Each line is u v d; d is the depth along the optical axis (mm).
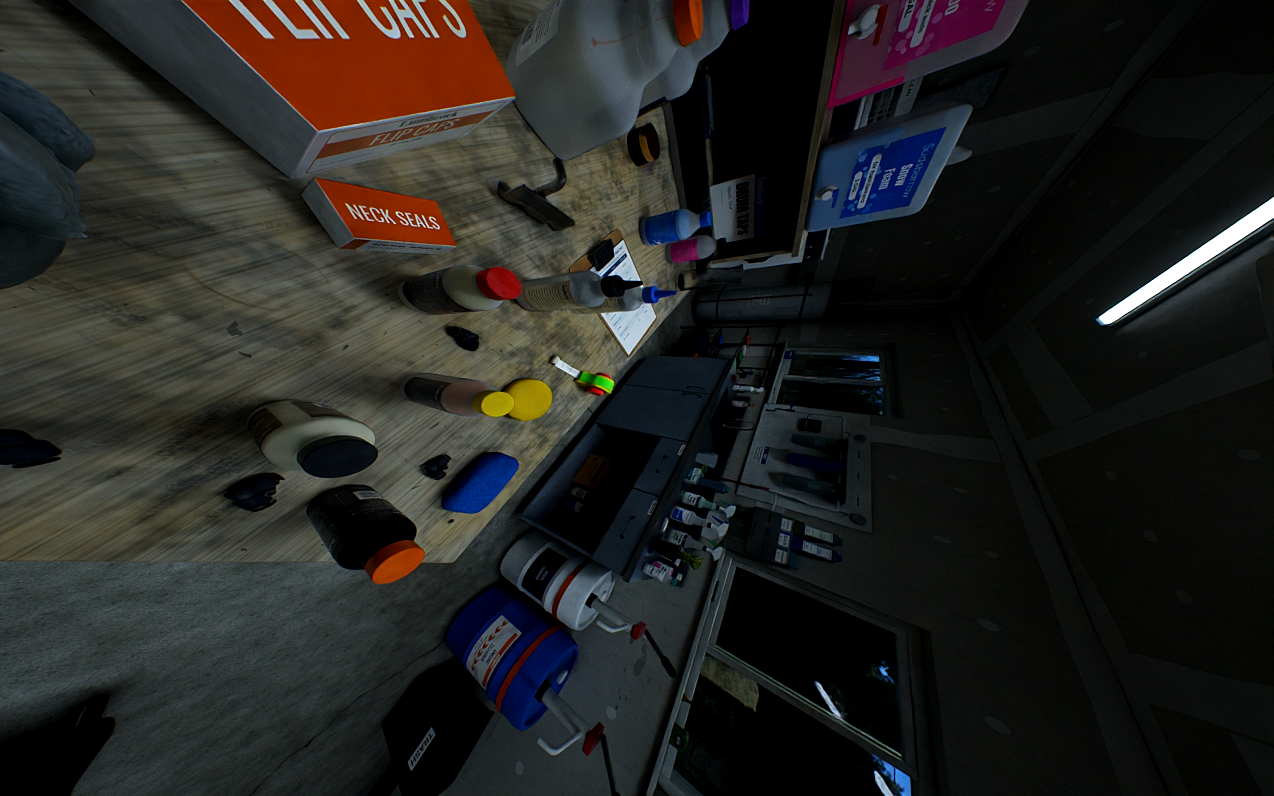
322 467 161
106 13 146
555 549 1610
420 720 1195
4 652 551
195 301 196
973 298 2400
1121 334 1225
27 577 554
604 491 1836
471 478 383
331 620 996
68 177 116
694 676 1320
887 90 1748
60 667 601
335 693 1058
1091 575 1112
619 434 2024
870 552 1423
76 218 97
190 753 784
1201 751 772
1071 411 1350
